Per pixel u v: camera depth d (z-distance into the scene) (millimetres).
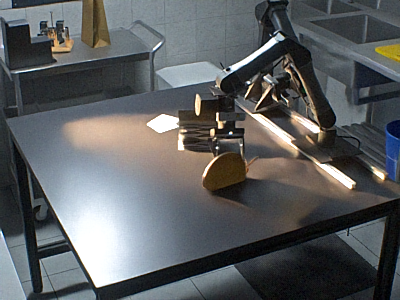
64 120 2604
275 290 2975
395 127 3475
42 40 3132
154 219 1972
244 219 1971
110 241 1871
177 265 1776
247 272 3095
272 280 3040
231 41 4082
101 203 2053
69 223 1953
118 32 3627
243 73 2108
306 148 2323
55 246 2909
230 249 1838
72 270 3119
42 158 2319
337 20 3687
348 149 2315
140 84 3935
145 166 2265
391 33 3587
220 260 1852
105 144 2415
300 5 4015
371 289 2980
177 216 1987
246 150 2369
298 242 1963
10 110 3542
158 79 3906
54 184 2157
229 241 1870
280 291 2968
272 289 2982
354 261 3161
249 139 2448
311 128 2511
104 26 3381
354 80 3349
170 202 2058
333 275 3067
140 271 1749
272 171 2231
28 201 2756
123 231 1916
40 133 2500
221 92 2144
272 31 2527
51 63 3188
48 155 2340
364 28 3780
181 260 1792
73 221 1962
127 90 3784
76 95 3627
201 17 3926
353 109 4324
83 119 2611
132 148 2386
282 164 2275
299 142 2365
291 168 2249
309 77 2171
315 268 3116
